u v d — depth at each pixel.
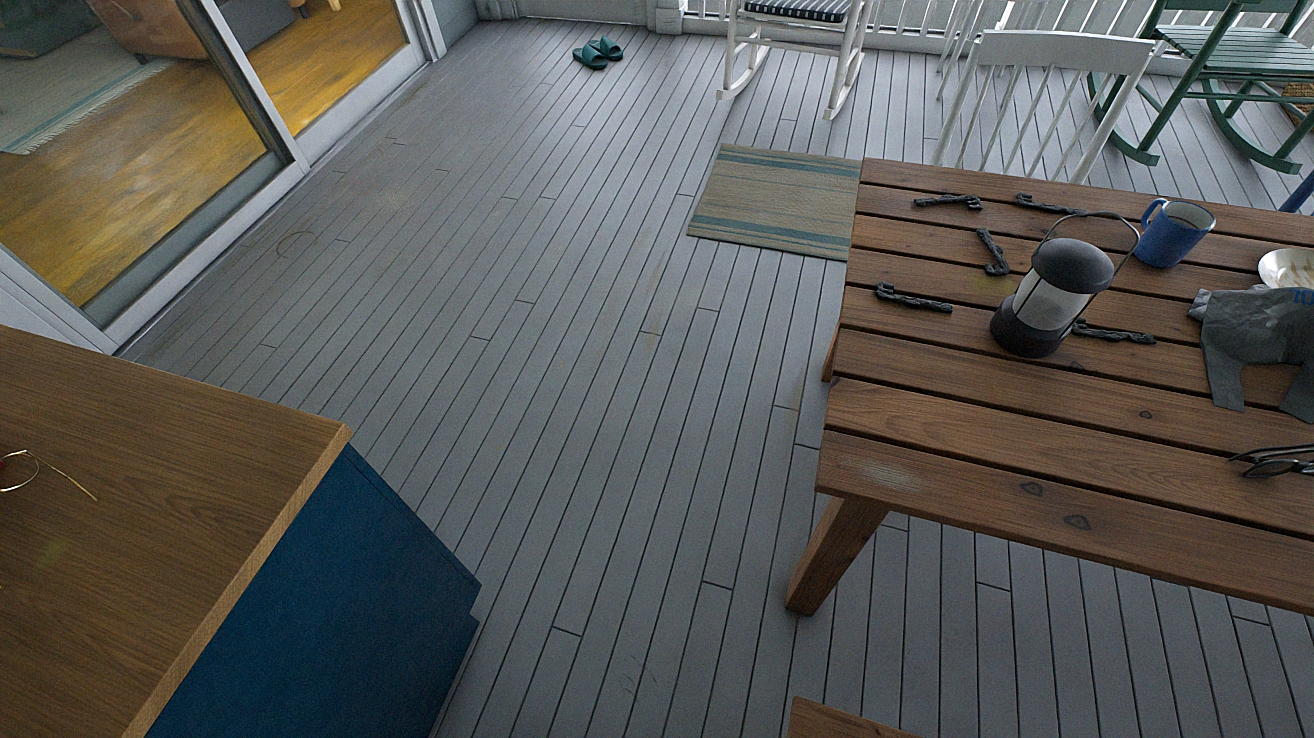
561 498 1.637
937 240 1.126
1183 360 0.922
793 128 2.726
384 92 3.115
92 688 0.627
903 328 0.996
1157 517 0.770
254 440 0.817
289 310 2.171
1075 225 1.131
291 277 2.281
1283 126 2.532
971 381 0.921
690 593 1.457
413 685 1.181
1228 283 1.016
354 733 1.010
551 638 1.410
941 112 2.743
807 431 1.724
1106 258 0.829
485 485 1.675
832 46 3.219
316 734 0.908
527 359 1.958
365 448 1.775
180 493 0.771
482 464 1.718
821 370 1.857
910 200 1.205
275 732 0.818
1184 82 2.111
